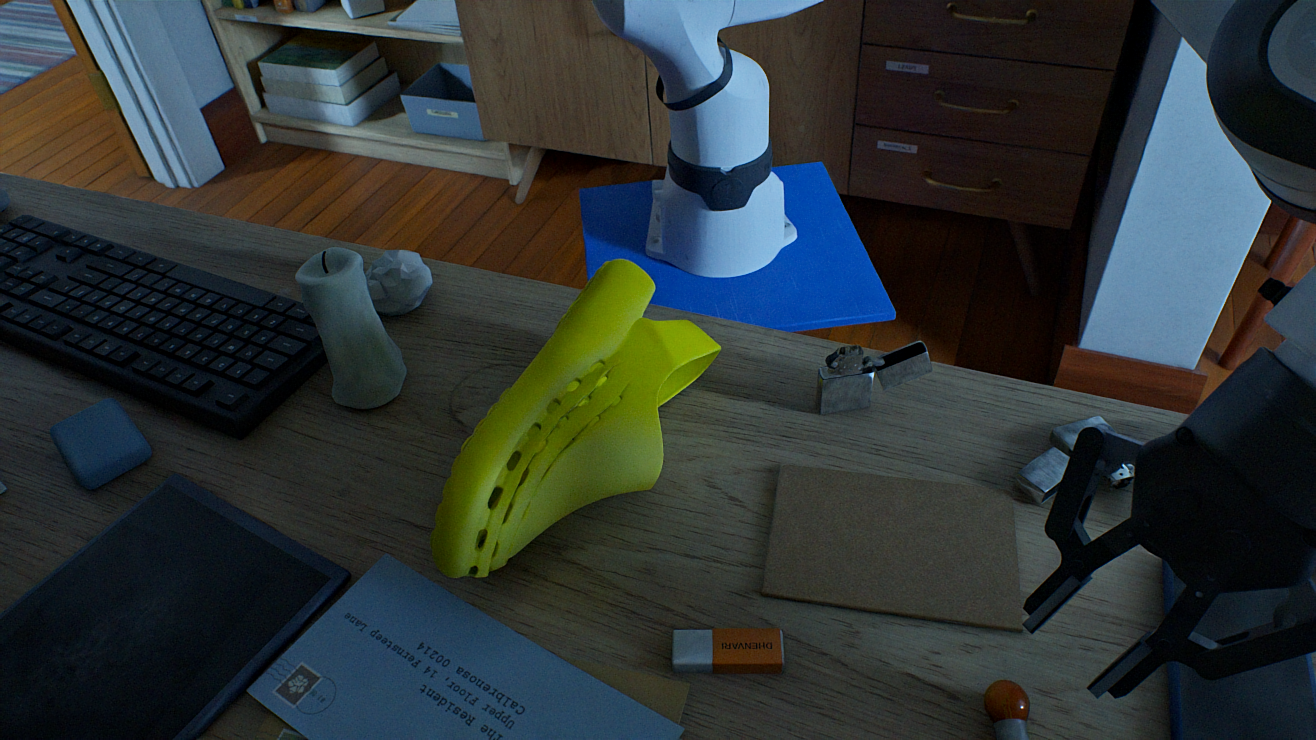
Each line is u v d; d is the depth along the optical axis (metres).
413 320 0.759
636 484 0.572
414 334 0.745
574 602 0.550
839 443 0.631
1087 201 1.860
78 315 0.754
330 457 0.650
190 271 0.800
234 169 2.507
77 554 0.588
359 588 0.555
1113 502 0.580
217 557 0.579
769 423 0.649
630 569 0.565
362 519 0.607
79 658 0.531
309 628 0.536
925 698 0.492
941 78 1.624
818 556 0.559
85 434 0.651
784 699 0.497
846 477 0.603
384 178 2.418
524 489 0.503
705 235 1.065
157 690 0.513
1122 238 1.376
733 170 1.005
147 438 0.676
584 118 1.974
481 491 0.487
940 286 1.943
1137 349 1.492
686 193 1.046
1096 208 1.755
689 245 1.083
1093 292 1.482
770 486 0.607
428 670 0.514
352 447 0.656
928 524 0.571
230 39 2.423
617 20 0.880
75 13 2.162
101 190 2.471
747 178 1.017
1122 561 0.547
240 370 0.690
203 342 0.719
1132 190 1.322
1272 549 0.391
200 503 0.613
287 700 0.504
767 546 0.572
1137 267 1.397
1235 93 0.370
